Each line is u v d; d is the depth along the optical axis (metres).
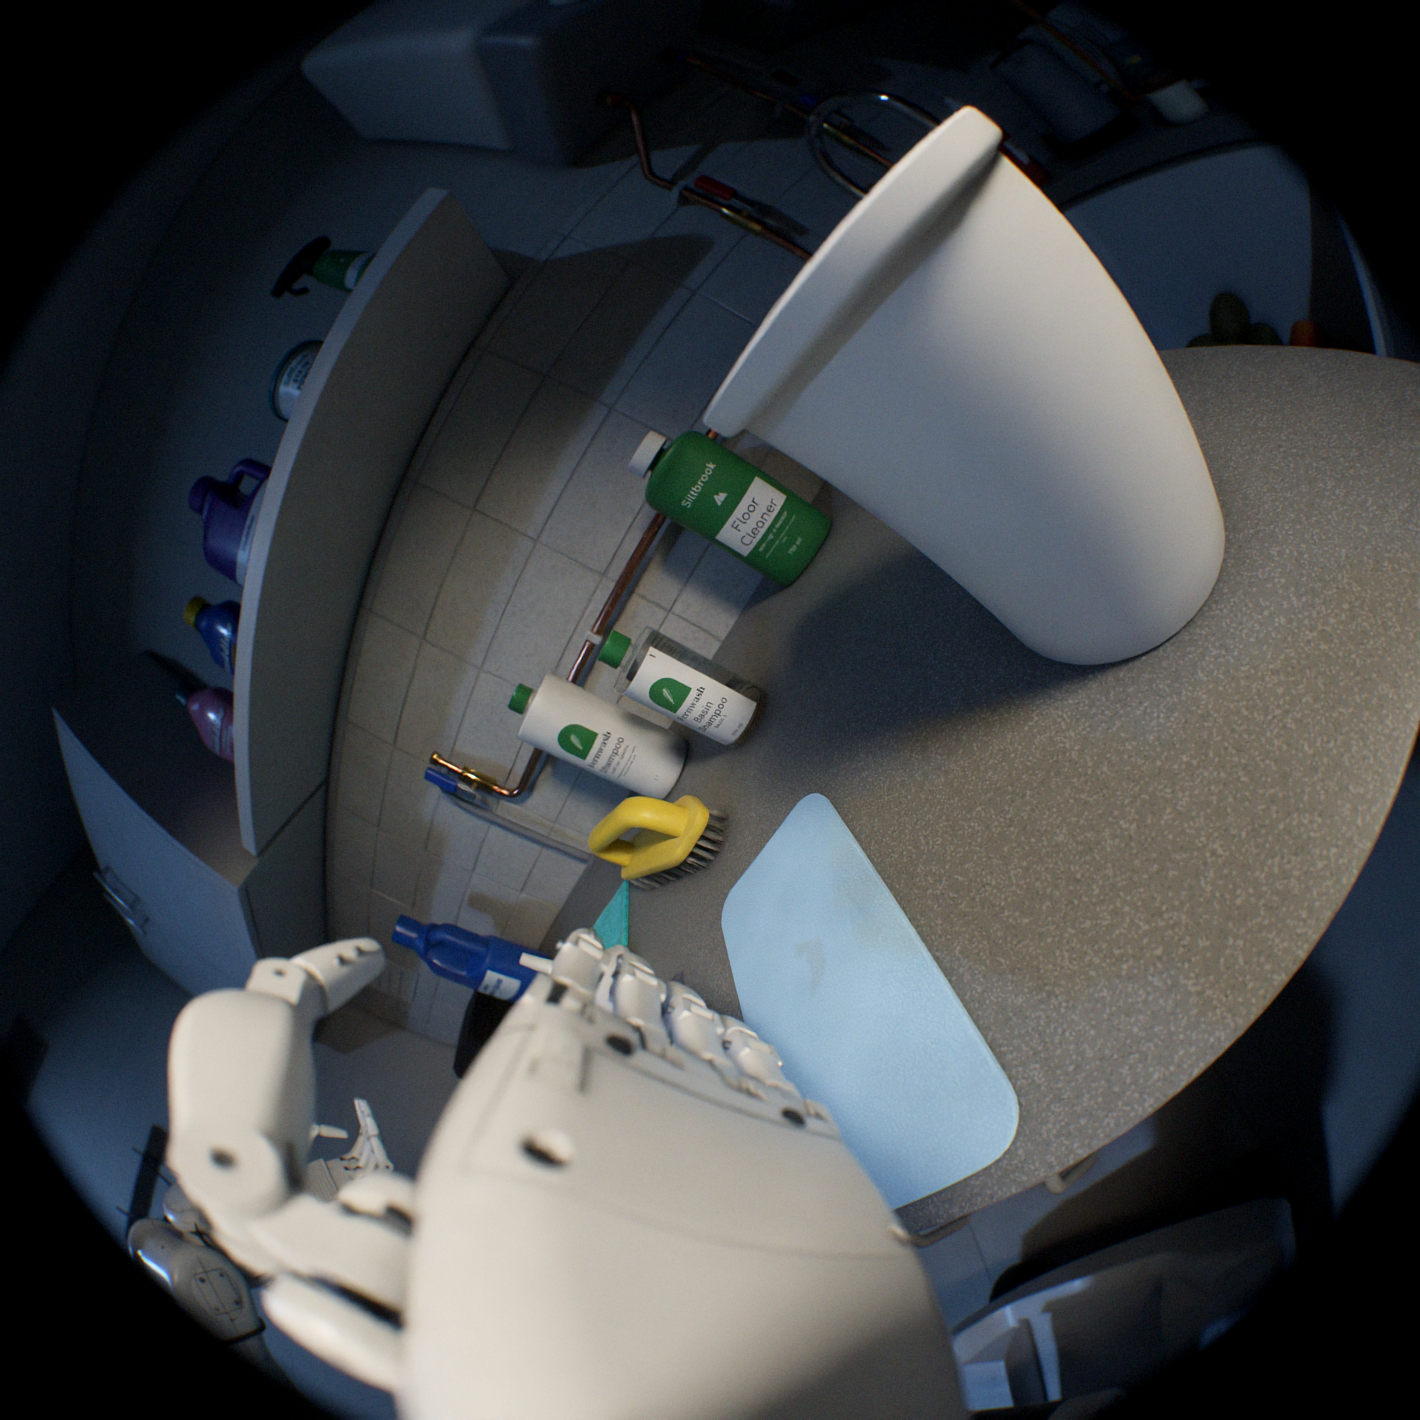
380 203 0.252
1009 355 0.066
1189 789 0.091
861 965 0.182
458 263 0.271
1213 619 0.096
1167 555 0.090
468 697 0.620
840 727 0.294
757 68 0.201
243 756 0.361
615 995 0.114
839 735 0.291
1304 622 0.059
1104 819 0.118
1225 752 0.082
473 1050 0.656
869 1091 0.138
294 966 0.056
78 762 0.228
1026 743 0.163
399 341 0.290
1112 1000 0.085
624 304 0.426
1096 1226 0.237
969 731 0.195
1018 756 0.164
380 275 0.200
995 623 0.205
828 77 0.212
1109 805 0.118
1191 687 0.100
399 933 0.608
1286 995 0.220
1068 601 0.119
